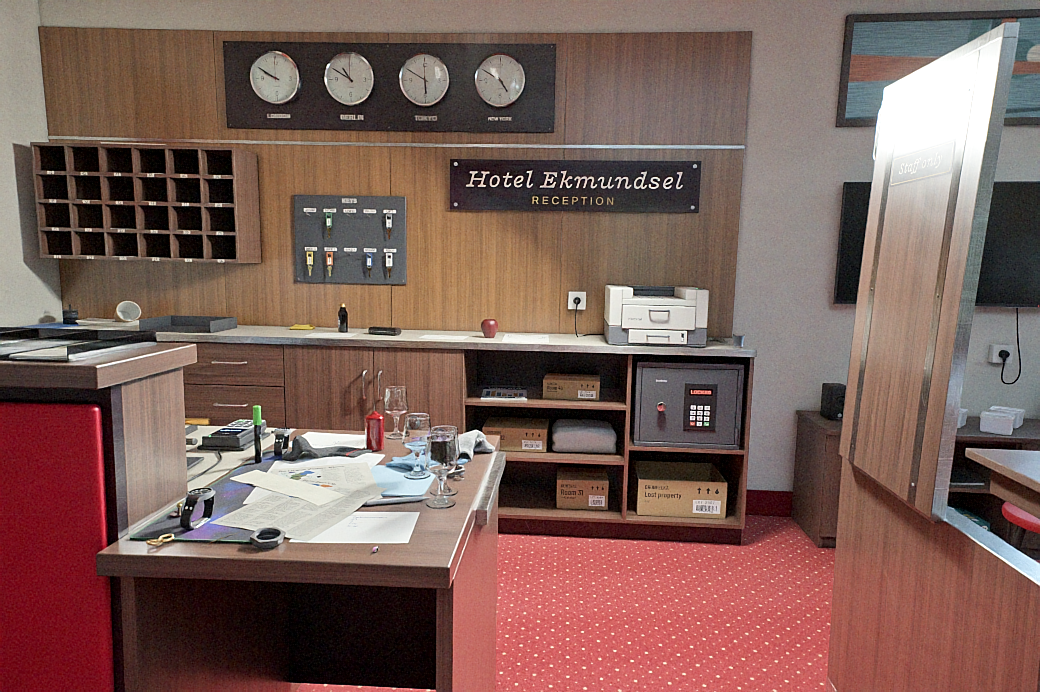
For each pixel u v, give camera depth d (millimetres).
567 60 3238
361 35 3285
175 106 3386
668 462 3401
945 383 1365
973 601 1299
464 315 3427
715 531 3106
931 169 1470
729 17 3188
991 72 1292
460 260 3393
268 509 1357
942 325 1388
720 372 2975
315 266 3428
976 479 3123
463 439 1798
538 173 3284
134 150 3187
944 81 1449
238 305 3496
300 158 3379
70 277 3533
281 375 3082
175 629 1372
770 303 3342
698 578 2768
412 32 3287
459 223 3369
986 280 3189
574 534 3152
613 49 3219
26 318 3335
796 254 3304
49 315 3477
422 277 3416
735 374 2972
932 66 1501
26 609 1223
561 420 3324
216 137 3393
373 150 3351
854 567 1805
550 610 2491
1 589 1221
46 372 1131
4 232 3201
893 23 3136
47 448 1182
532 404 3045
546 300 3390
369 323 3464
